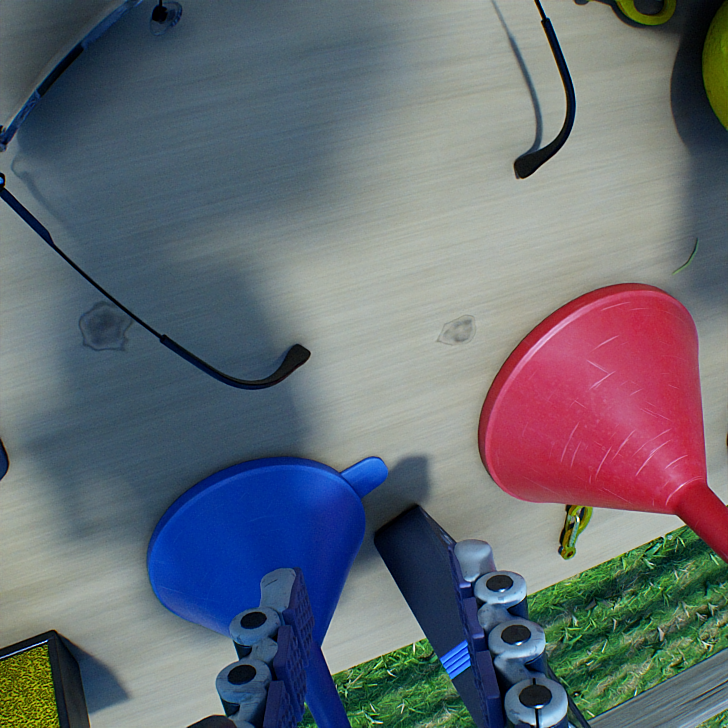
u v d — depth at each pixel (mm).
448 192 279
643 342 325
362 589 380
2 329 243
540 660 205
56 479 280
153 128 228
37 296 242
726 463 451
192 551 301
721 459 446
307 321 286
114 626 331
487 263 303
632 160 303
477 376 333
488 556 247
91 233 238
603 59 273
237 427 299
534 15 254
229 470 306
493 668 199
